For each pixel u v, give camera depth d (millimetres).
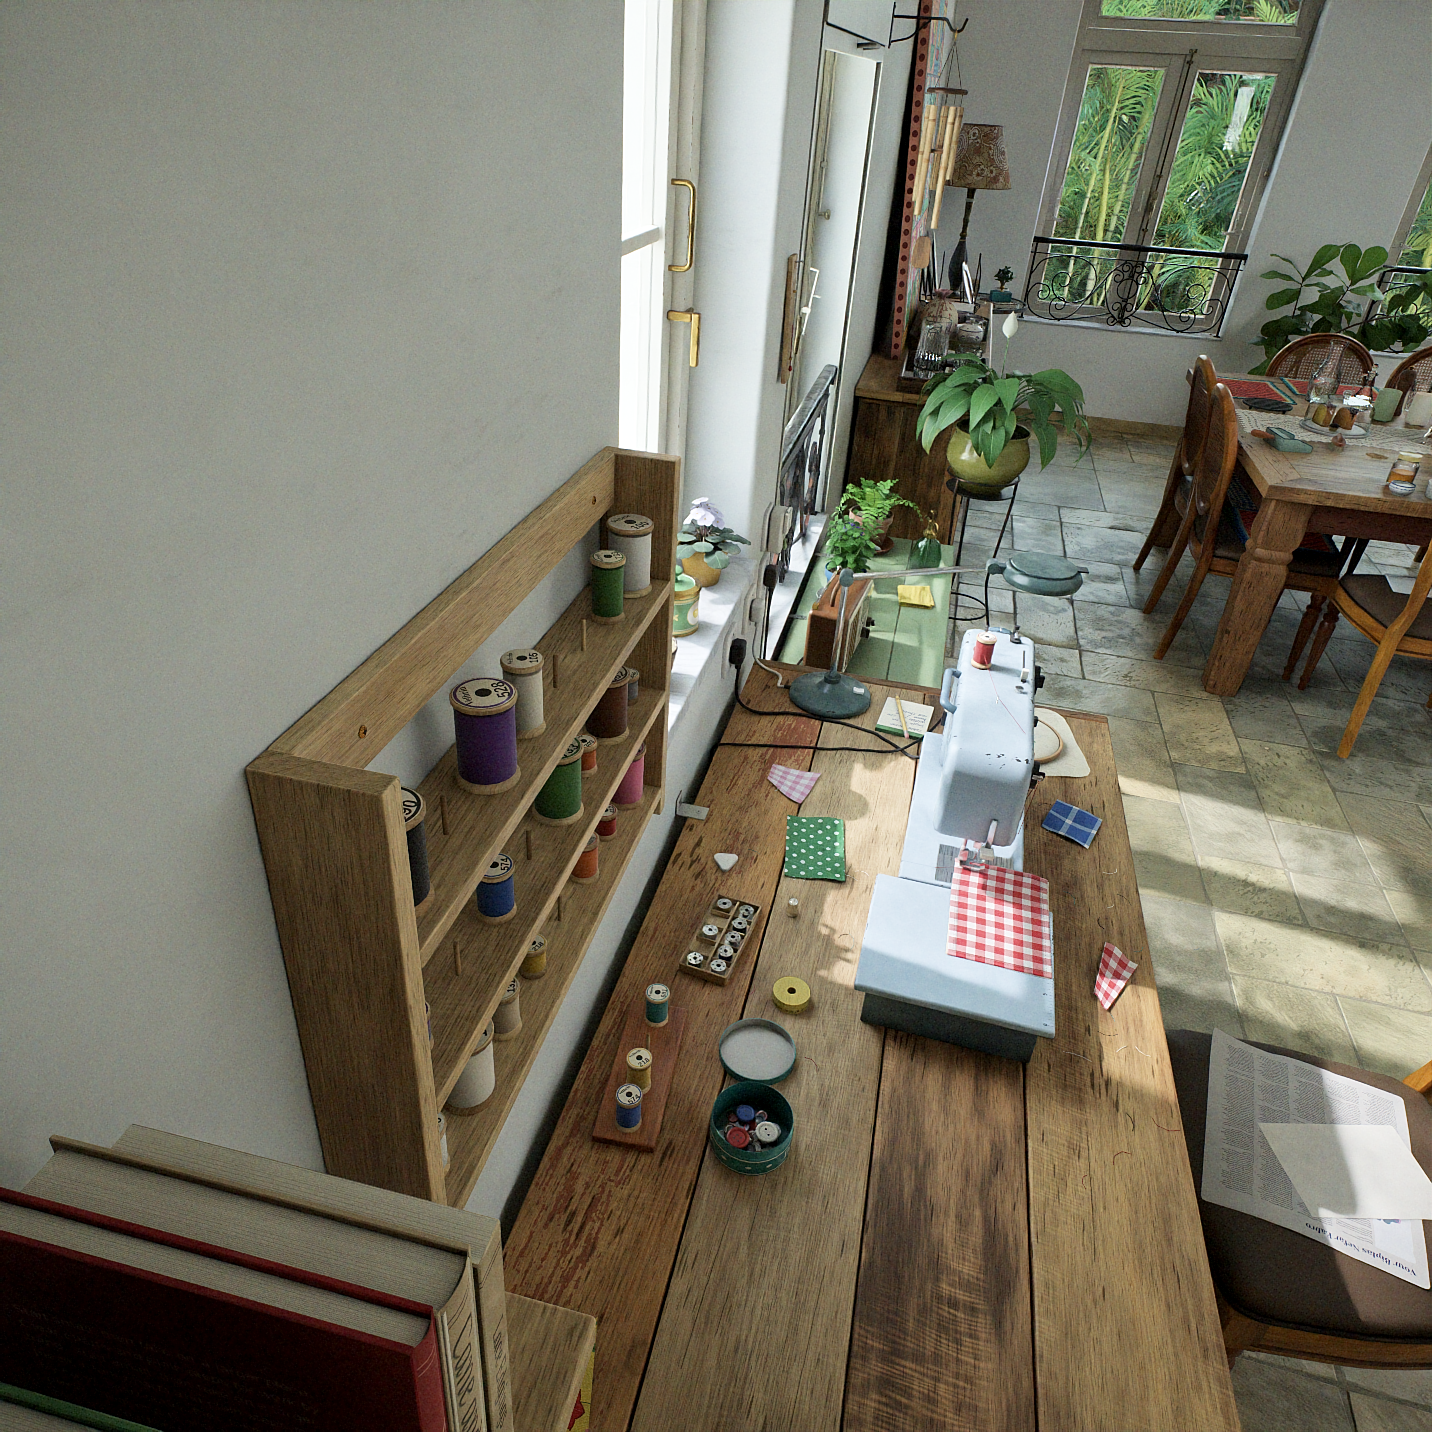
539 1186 1096
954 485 3320
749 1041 1273
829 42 1817
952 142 2830
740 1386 944
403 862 530
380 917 539
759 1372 955
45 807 394
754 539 1973
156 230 399
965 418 3566
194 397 433
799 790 1730
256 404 472
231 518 468
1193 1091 1624
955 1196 1117
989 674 1513
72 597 388
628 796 1094
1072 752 1885
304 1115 633
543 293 772
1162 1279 1055
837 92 2745
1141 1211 1117
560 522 846
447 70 586
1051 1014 1246
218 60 416
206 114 414
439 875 627
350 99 503
